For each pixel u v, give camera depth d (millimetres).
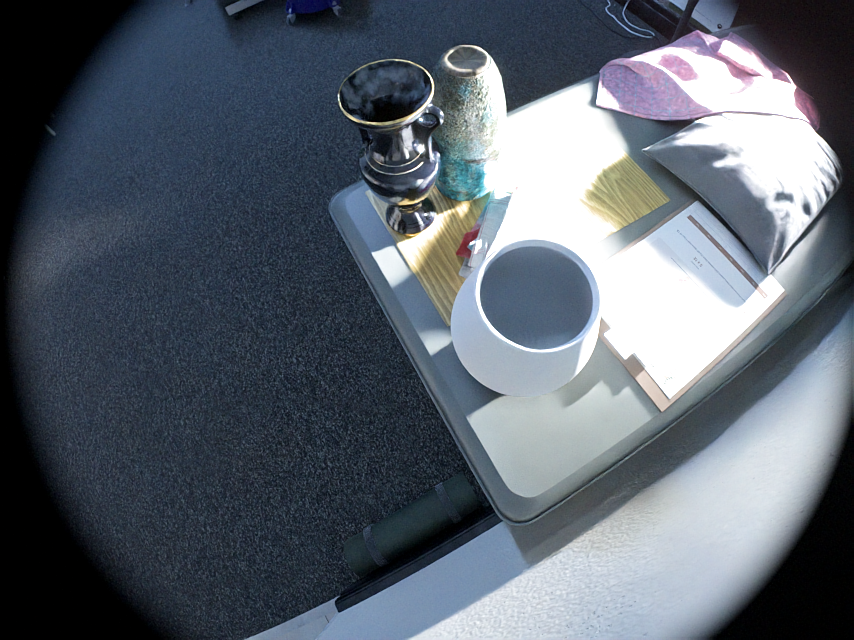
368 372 1152
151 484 1064
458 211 641
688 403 511
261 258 1321
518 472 492
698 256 581
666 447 661
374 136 452
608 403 515
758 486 339
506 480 489
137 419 1140
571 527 576
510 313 542
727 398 688
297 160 1473
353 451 1073
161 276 1326
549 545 556
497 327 535
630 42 1630
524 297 535
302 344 1197
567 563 459
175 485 1061
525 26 1700
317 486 1044
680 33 1296
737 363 524
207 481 1062
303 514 1018
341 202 667
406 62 427
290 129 1540
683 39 791
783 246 544
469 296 386
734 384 741
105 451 1106
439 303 583
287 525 1009
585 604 342
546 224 593
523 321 536
